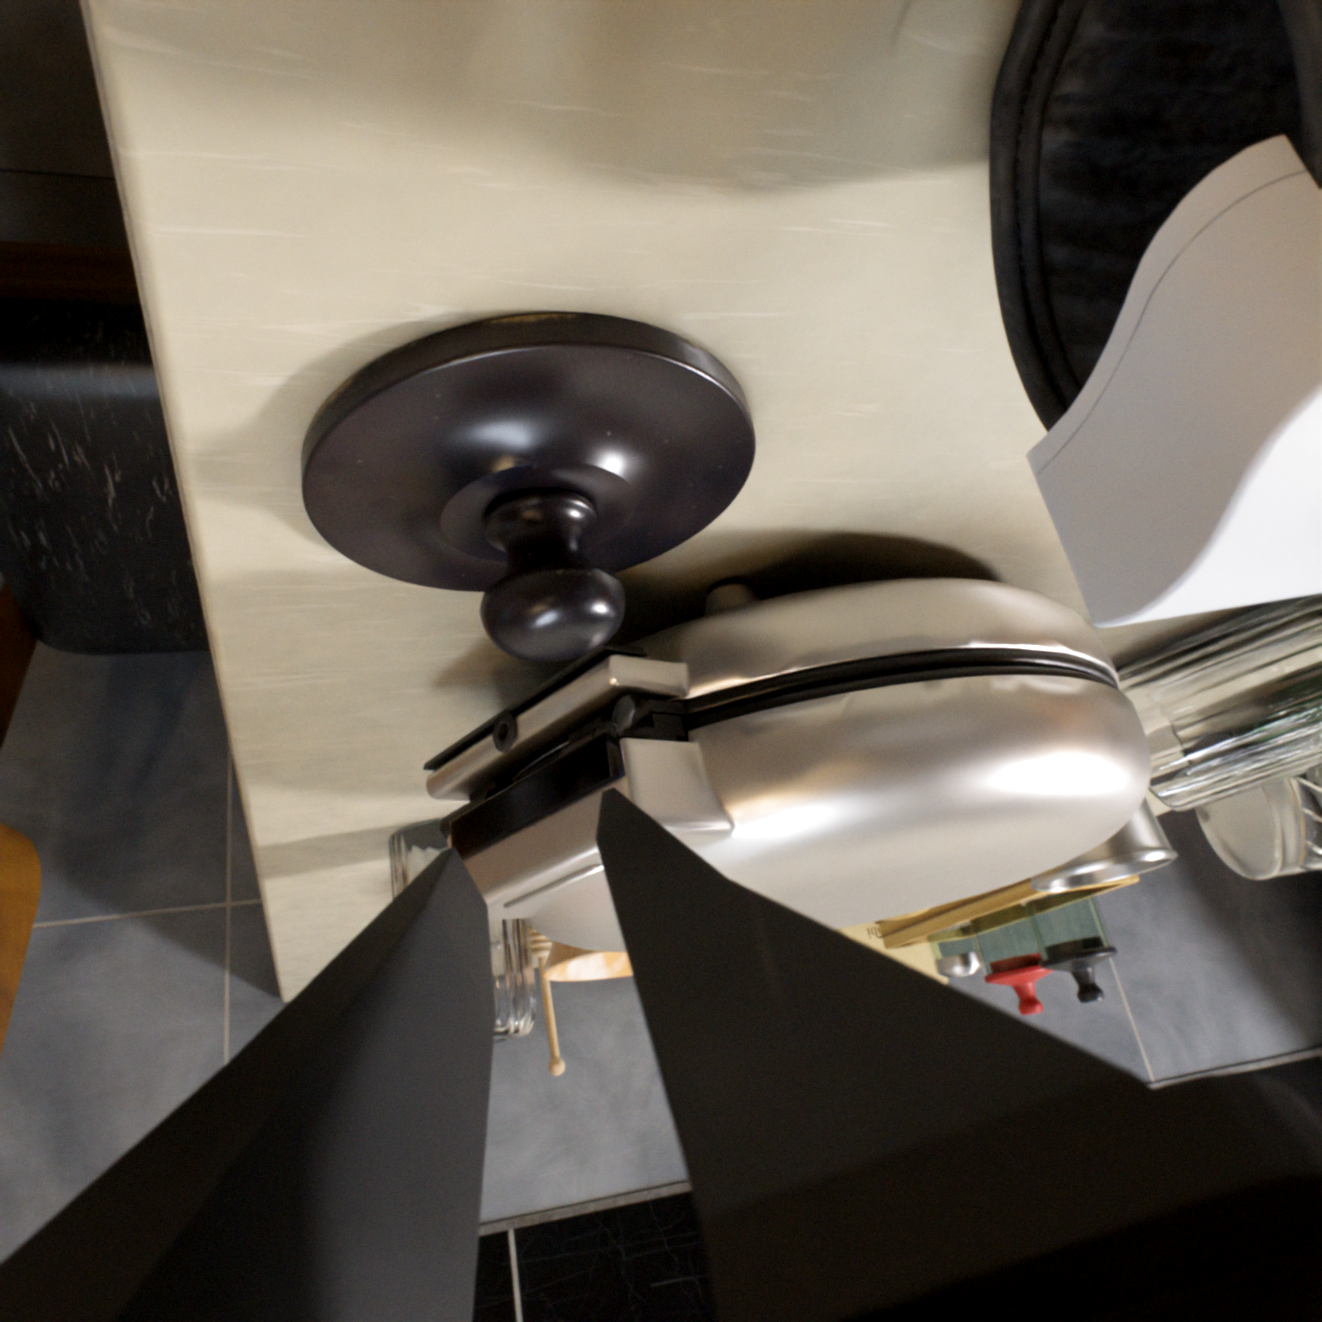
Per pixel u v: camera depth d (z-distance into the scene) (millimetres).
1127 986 1248
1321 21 103
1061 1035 1199
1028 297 179
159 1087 959
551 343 197
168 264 175
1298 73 105
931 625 289
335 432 210
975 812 280
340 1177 82
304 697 349
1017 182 176
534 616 215
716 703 286
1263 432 100
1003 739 277
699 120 167
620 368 207
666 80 159
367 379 204
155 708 1121
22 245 674
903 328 223
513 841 296
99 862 1036
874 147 177
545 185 173
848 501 289
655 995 72
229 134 155
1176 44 164
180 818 1075
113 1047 965
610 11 148
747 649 288
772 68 160
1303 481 104
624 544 272
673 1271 991
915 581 301
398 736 398
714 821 272
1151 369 115
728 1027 65
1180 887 1333
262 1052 88
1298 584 123
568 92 158
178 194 163
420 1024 101
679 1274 991
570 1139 1023
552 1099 1036
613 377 209
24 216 1052
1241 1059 1240
